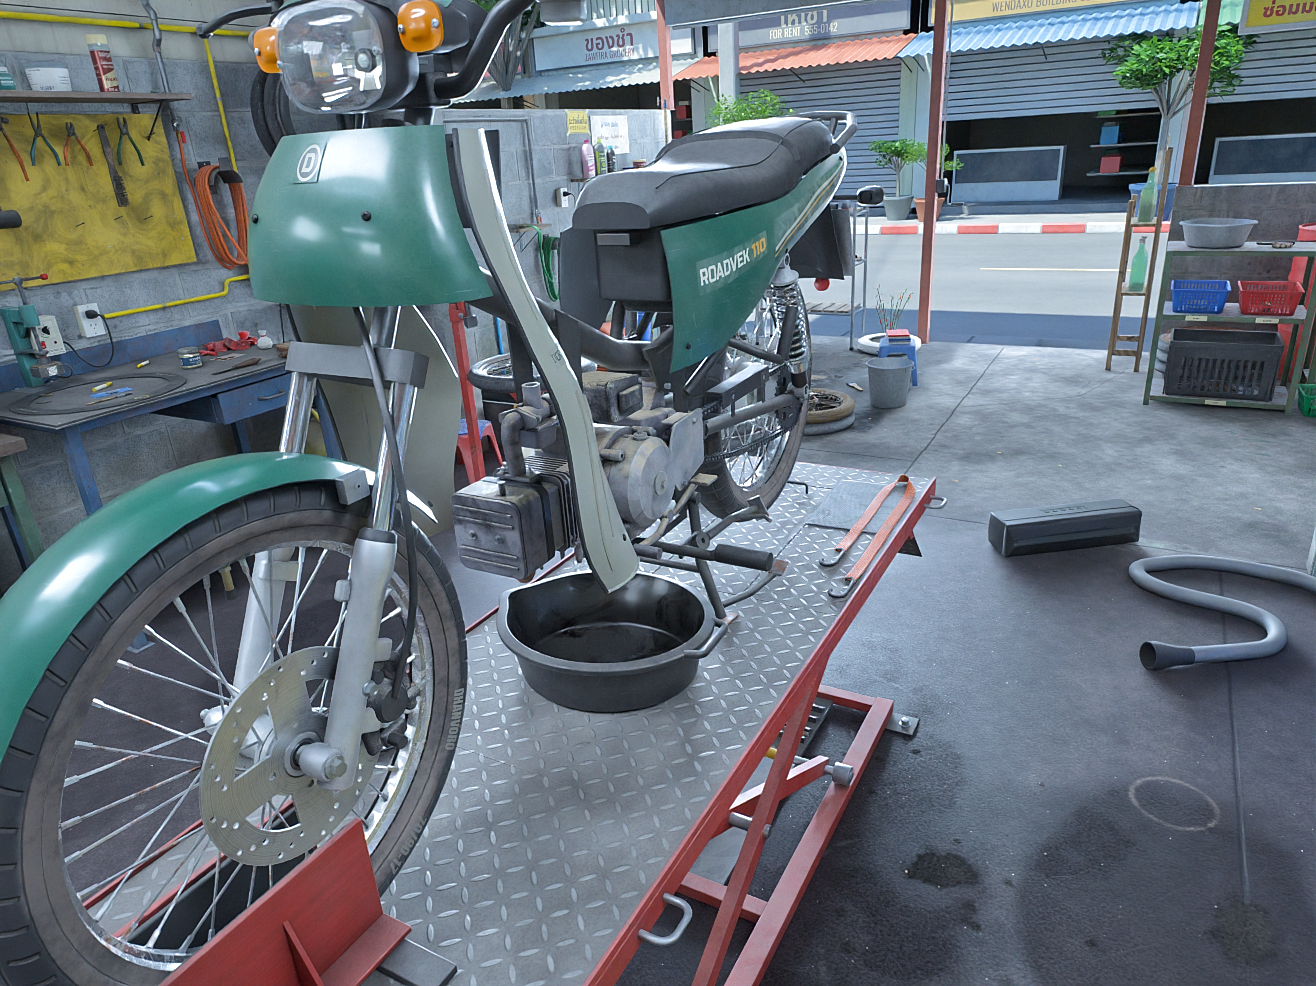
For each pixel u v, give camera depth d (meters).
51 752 0.680
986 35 13.374
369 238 0.820
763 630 1.580
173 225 3.614
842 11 14.753
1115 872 1.919
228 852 0.819
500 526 1.135
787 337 1.558
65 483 3.416
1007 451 4.410
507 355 4.026
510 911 1.028
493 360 3.966
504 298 0.871
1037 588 3.103
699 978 1.458
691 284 1.324
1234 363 4.720
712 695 1.404
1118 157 14.475
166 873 1.116
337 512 0.893
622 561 1.123
